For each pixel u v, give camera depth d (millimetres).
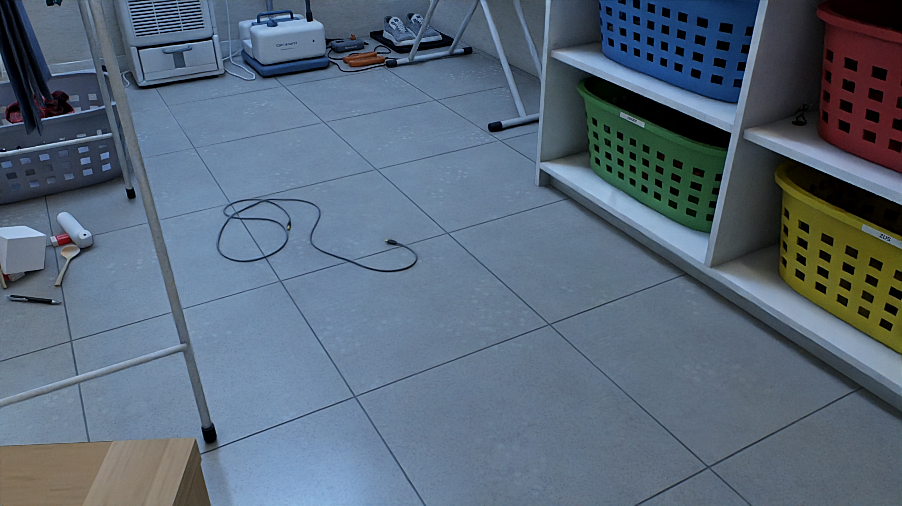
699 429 1286
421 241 1850
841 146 1333
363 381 1400
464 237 1866
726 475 1198
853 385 1381
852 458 1228
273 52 2940
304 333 1530
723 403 1341
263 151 2345
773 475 1197
